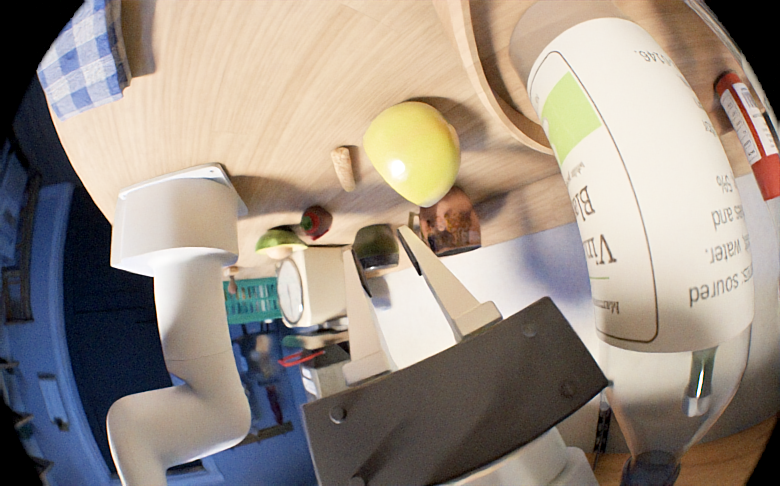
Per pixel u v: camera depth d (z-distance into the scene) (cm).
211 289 20.4
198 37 6.1
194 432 14.7
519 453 5.4
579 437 31.6
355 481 6.2
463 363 8.1
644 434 21.7
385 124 14.6
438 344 57.1
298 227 41.6
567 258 35.2
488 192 40.1
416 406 7.6
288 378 154.8
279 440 137.7
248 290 91.4
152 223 15.3
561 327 7.8
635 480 5.9
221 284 22.6
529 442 5.9
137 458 8.5
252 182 23.3
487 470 5.2
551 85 6.7
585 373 6.5
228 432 17.6
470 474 5.5
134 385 87.4
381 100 16.0
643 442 21.4
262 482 118.4
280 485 125.7
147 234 15.0
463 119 19.5
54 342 41.7
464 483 5.1
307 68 11.5
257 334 113.8
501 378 7.4
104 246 86.5
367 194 33.9
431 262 13.5
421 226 36.3
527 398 6.7
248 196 26.1
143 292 105.5
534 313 8.4
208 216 19.0
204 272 19.8
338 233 50.6
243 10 5.8
